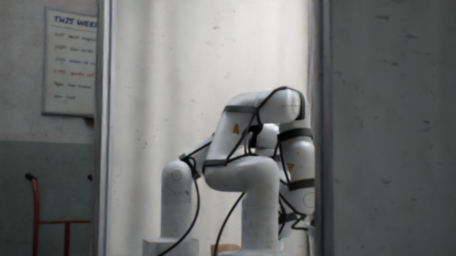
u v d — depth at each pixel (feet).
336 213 3.721
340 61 3.816
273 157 5.225
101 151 6.486
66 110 12.706
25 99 12.346
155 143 6.992
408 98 4.099
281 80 8.010
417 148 4.105
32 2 12.548
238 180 4.725
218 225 7.395
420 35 4.193
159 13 7.131
